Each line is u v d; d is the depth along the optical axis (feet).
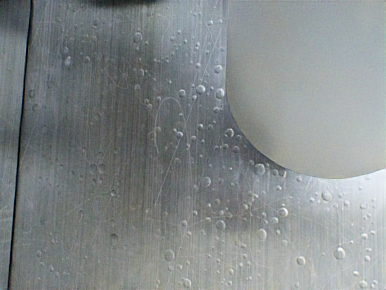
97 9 0.889
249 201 0.690
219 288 0.695
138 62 0.825
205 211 0.723
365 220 0.610
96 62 0.872
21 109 0.946
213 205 0.718
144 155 0.792
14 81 0.924
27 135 0.935
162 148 0.776
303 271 0.639
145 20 0.830
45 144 0.908
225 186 0.712
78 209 0.846
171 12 0.805
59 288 0.843
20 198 0.921
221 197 0.713
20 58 0.943
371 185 0.612
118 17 0.861
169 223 0.751
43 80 0.934
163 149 0.775
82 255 0.828
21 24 0.946
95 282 0.806
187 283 0.721
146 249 0.765
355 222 0.615
